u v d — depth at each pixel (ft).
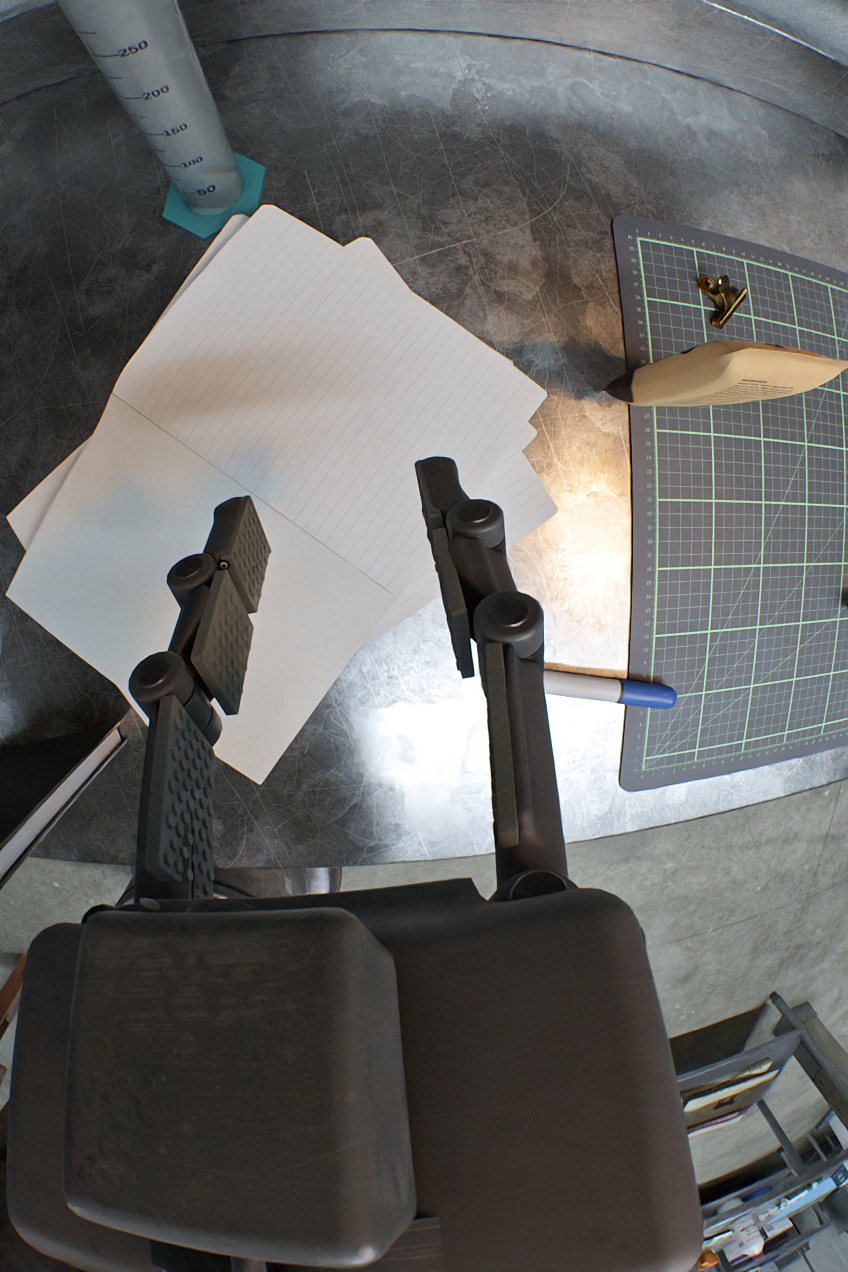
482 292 1.137
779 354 0.655
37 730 1.241
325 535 1.032
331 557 1.050
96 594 1.043
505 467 1.092
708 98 1.042
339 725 1.302
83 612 1.045
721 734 1.397
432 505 0.532
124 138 0.966
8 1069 5.036
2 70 0.735
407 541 1.039
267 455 0.989
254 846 1.348
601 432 1.221
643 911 5.032
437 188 1.076
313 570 1.068
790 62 0.818
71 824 1.298
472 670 0.470
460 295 1.135
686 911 5.107
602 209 1.111
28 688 1.218
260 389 0.974
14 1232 0.662
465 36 0.974
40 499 1.049
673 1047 5.700
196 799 0.391
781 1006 5.408
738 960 5.422
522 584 1.274
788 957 5.567
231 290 0.943
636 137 1.069
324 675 1.112
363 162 1.048
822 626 1.368
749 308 1.177
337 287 0.966
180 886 0.323
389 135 1.036
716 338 1.188
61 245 1.014
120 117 0.948
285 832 1.346
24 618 1.185
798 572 1.327
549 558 1.268
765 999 5.743
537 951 0.196
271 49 0.945
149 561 1.044
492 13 0.884
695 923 5.167
